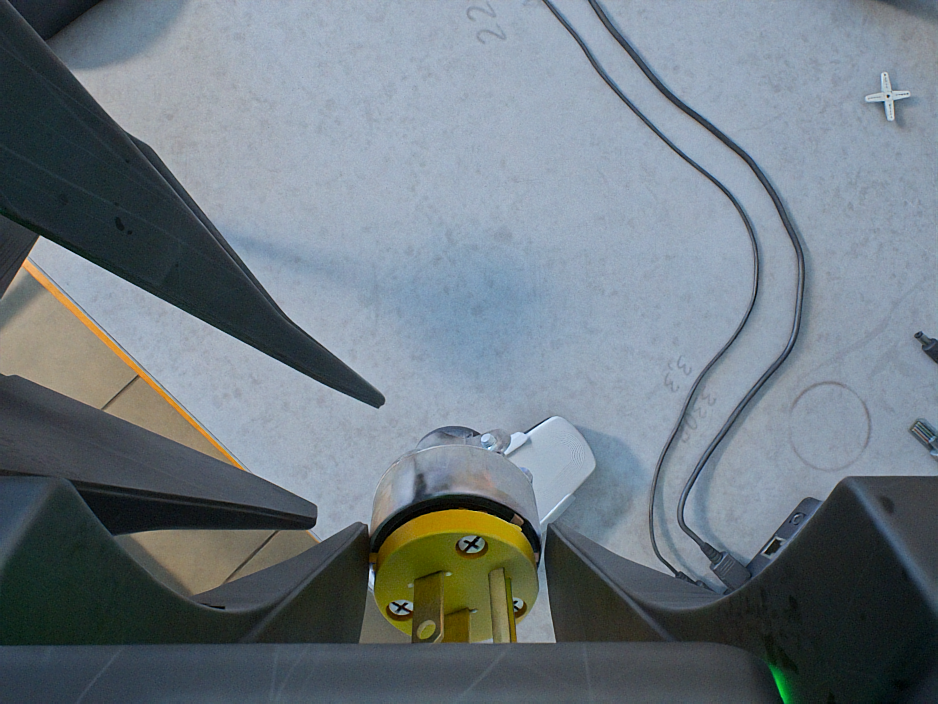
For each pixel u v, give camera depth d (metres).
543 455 0.407
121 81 0.399
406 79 0.421
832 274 0.456
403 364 0.418
